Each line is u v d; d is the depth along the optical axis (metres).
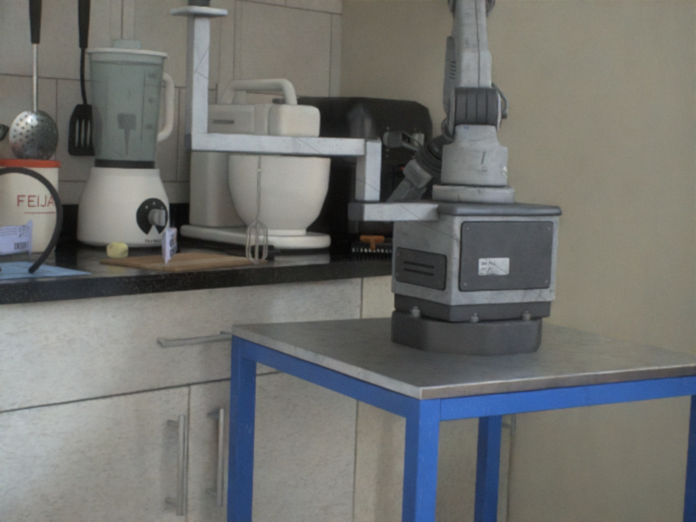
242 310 2.070
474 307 1.783
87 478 1.876
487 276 1.780
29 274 1.814
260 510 2.144
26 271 1.851
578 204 2.528
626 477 2.477
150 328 1.935
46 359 1.804
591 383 1.666
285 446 2.173
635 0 2.414
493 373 1.635
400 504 2.415
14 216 2.136
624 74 2.439
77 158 2.476
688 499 1.821
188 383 2.001
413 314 1.828
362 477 2.327
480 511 2.258
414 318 1.811
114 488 1.914
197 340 1.955
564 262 2.558
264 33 2.800
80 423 1.857
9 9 2.336
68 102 2.448
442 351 1.784
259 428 2.124
